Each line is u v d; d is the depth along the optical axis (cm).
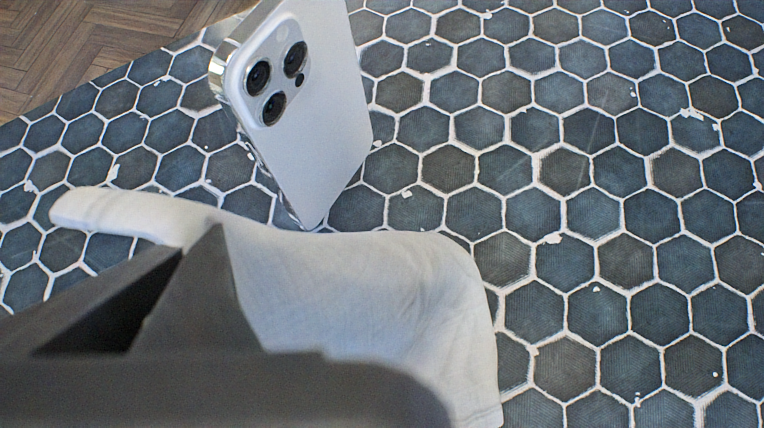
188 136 34.3
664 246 28.3
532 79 33.7
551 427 25.2
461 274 25.7
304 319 13.1
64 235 32.2
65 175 34.1
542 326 27.2
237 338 5.6
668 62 33.3
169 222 9.3
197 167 33.2
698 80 32.6
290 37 19.5
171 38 141.6
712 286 27.1
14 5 156.9
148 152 34.1
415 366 26.0
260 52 18.4
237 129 20.6
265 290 11.8
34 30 150.3
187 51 37.5
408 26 36.4
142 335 5.8
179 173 33.2
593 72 33.5
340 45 23.3
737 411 24.4
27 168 34.7
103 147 34.7
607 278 27.9
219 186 32.5
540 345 26.9
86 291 7.2
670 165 30.3
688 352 25.9
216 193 32.3
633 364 26.0
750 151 30.2
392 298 17.5
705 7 35.1
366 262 16.3
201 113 35.0
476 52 35.0
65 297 7.0
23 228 32.7
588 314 27.3
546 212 29.8
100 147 34.7
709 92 32.1
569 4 36.1
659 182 29.9
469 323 26.8
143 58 37.7
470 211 30.3
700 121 31.3
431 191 31.0
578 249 28.8
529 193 30.4
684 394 25.1
